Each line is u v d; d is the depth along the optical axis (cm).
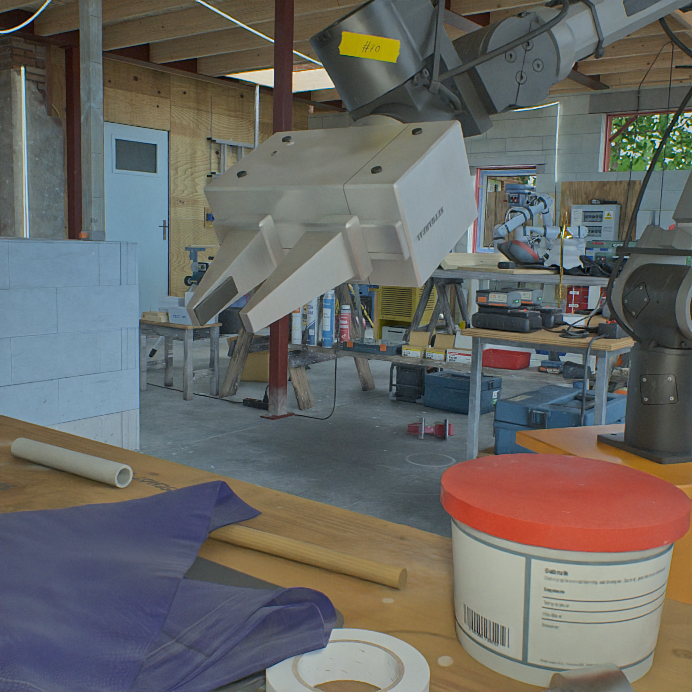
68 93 727.0
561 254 254.4
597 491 34.6
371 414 493.2
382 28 49.9
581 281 395.2
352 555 43.0
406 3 51.0
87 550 39.5
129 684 30.1
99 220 377.4
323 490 342.6
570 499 33.4
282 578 42.4
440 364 433.2
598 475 37.0
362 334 705.3
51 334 351.2
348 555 42.9
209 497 47.2
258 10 618.6
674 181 805.2
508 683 32.9
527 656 32.7
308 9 590.1
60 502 53.3
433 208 44.2
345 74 51.2
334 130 50.2
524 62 53.5
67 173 738.2
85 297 363.1
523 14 56.0
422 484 354.8
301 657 31.3
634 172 827.5
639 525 31.0
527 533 31.3
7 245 330.8
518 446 240.8
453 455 404.2
